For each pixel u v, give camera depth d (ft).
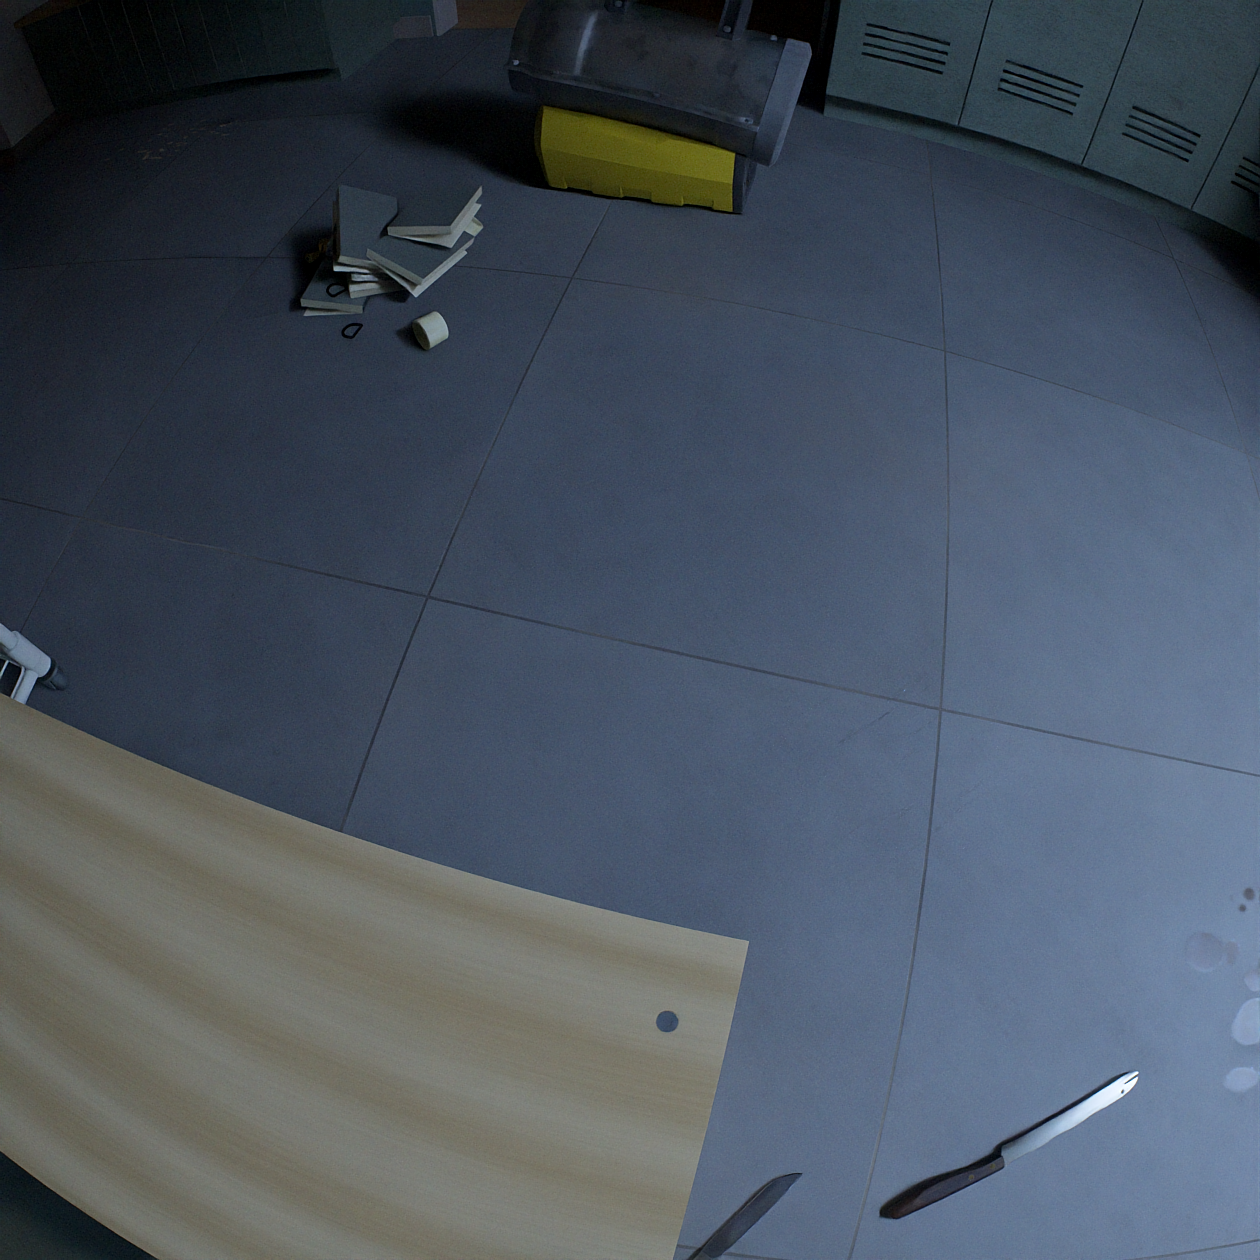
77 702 2.639
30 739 1.225
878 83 4.349
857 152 4.596
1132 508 3.182
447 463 3.194
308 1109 0.967
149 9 4.390
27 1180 0.878
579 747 2.629
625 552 2.995
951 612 2.897
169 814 1.178
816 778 2.587
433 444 3.244
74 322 3.807
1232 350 3.867
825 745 2.642
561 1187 0.935
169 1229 0.835
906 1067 2.124
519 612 2.866
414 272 3.489
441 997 1.067
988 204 4.379
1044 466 3.272
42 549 2.991
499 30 5.749
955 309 3.780
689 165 3.794
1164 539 3.106
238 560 2.962
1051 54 3.709
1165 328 3.887
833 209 4.195
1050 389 3.524
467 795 2.540
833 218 4.144
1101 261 4.174
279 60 4.963
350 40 5.044
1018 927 2.329
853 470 3.212
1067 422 3.419
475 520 3.057
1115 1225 1.782
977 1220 1.853
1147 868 2.404
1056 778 2.579
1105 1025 2.144
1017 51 3.786
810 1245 1.850
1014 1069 2.098
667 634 2.834
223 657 2.755
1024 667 2.790
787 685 2.747
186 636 2.793
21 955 1.026
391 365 3.482
